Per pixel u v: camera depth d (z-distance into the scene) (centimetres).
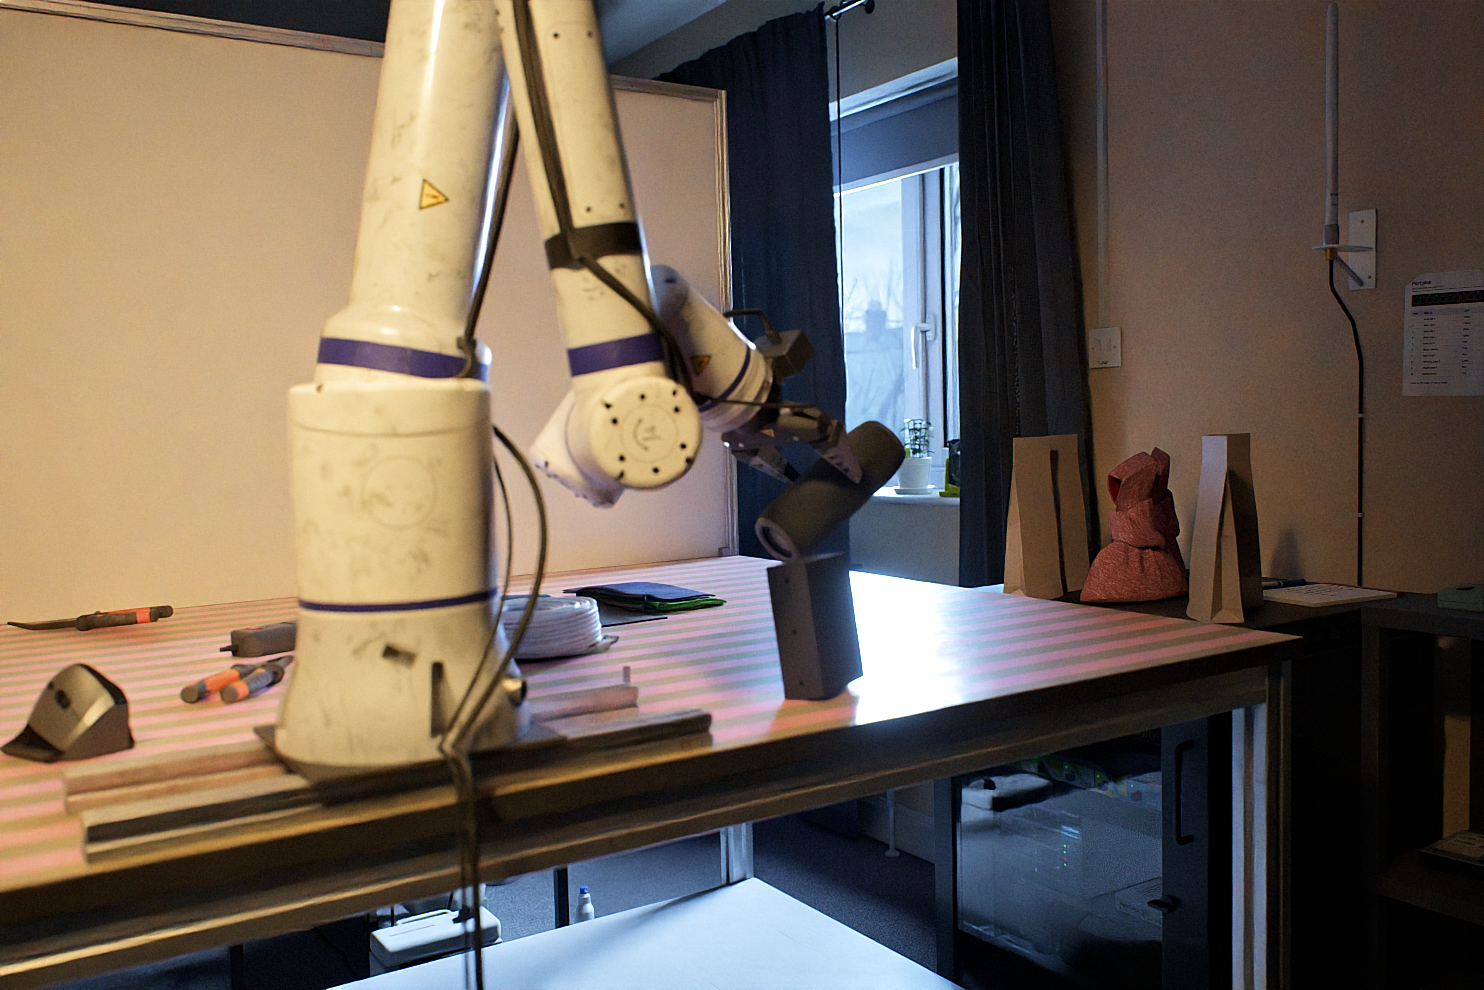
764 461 143.3
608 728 105.3
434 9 114.3
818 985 211.8
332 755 94.2
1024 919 227.7
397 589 95.3
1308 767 194.1
